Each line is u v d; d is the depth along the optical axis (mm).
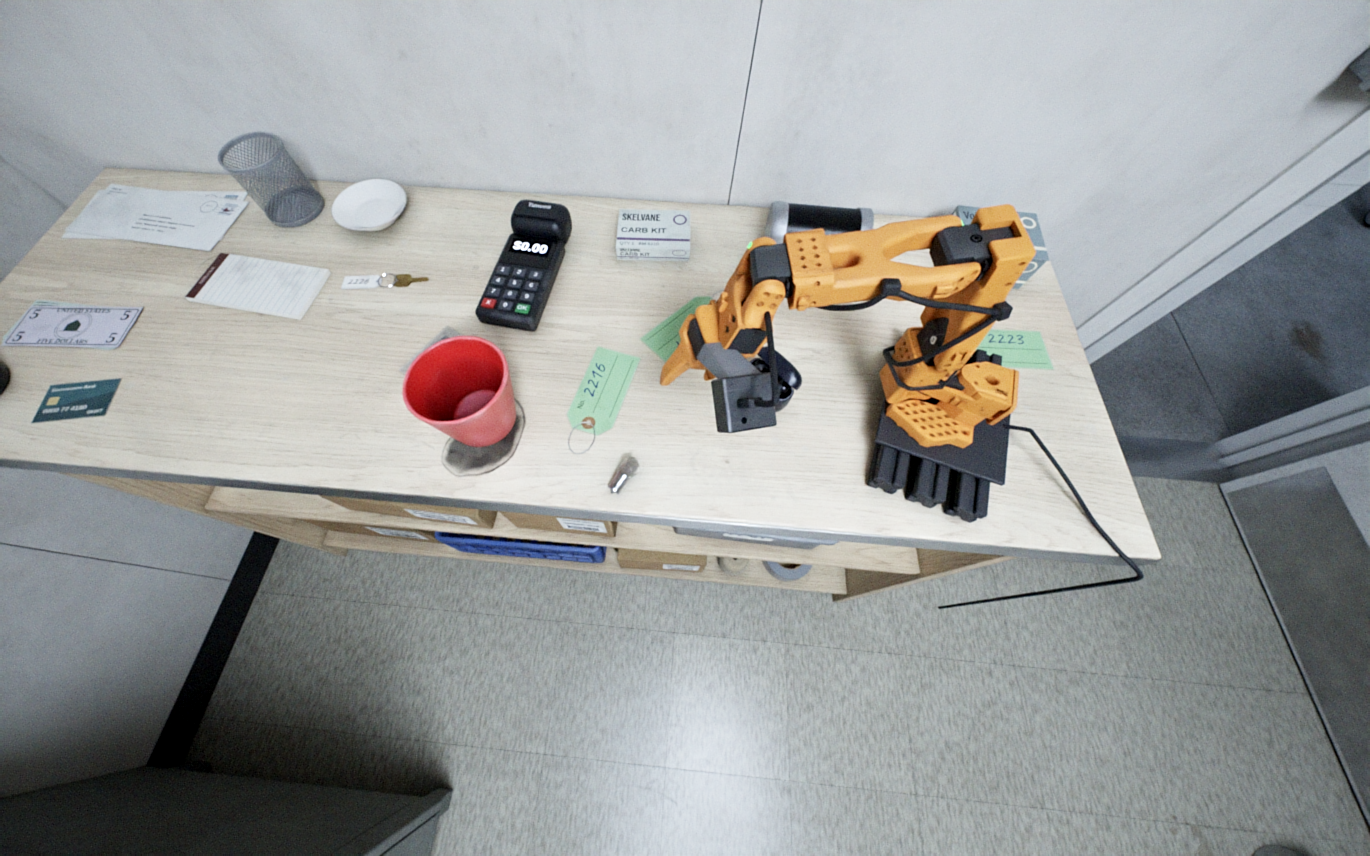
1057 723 1213
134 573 1038
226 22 577
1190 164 627
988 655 1282
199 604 1191
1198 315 1790
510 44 571
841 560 909
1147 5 487
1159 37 510
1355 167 600
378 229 705
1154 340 1739
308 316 646
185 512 1138
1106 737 1199
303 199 703
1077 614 1327
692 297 661
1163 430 1578
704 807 1138
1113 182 658
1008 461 552
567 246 704
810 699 1237
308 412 581
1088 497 533
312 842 780
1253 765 1174
